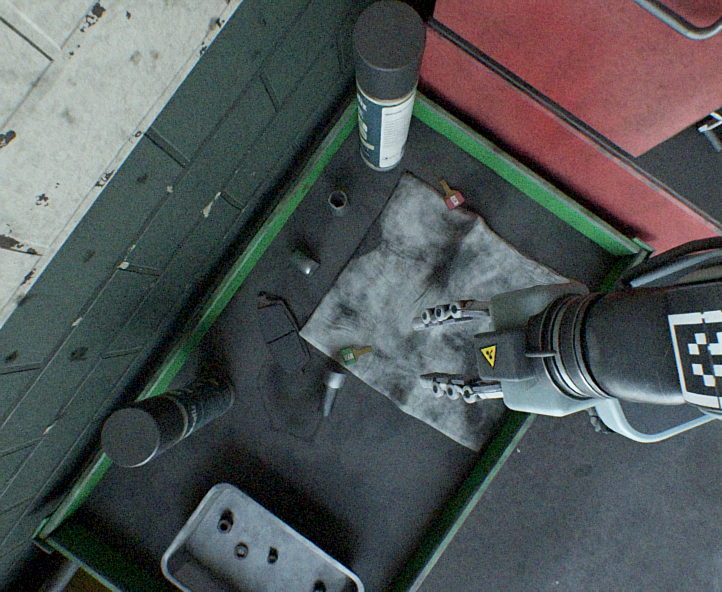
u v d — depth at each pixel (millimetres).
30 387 361
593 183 512
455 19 432
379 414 563
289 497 559
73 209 281
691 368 173
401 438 562
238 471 561
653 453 1393
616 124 420
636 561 1380
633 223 532
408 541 557
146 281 420
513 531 1383
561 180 549
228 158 412
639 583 1377
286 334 562
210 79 320
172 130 318
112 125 267
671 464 1392
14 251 261
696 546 1382
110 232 328
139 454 364
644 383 194
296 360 559
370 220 573
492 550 1381
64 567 523
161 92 285
